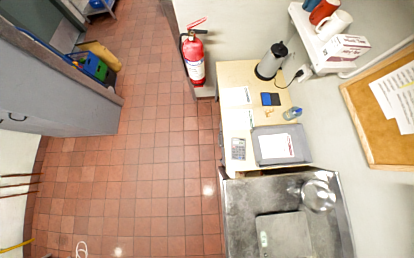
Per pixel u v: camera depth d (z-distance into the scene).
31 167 1.311
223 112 0.814
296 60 0.756
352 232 0.452
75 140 1.531
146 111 1.634
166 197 1.326
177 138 1.518
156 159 1.447
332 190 0.508
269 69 0.783
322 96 0.597
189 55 0.695
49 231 1.209
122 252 1.165
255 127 0.724
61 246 1.166
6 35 0.547
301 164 0.648
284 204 0.546
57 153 1.480
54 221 1.241
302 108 0.741
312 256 0.479
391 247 0.312
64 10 1.730
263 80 0.878
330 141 0.568
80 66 1.346
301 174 0.583
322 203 0.524
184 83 1.753
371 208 0.394
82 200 1.314
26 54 0.682
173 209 1.288
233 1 0.563
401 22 0.278
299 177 0.580
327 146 0.585
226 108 0.822
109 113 1.432
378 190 0.376
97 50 1.470
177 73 1.808
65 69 0.928
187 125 1.566
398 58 0.294
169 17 0.616
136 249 1.175
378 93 0.361
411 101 0.279
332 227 0.510
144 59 1.903
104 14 2.298
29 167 1.291
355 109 0.437
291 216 0.513
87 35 2.124
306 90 0.698
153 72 1.823
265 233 0.496
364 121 0.410
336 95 0.524
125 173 1.402
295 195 0.556
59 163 1.441
